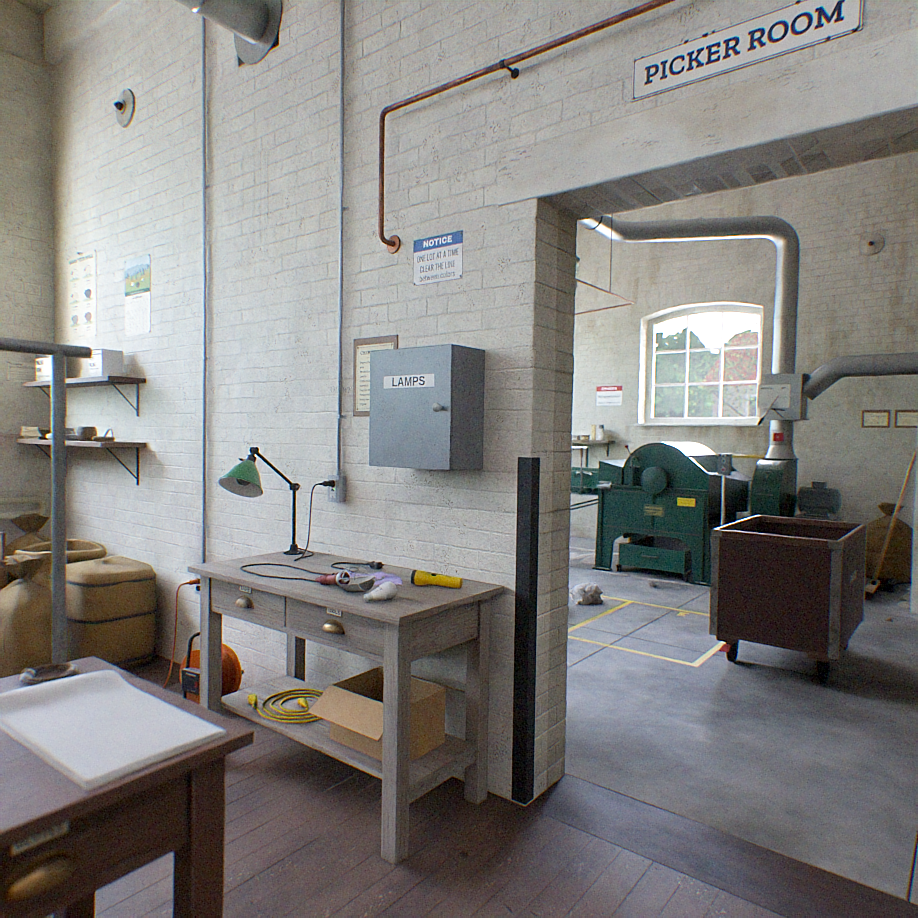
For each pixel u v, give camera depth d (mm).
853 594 3927
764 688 3578
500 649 2453
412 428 2432
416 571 2411
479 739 2398
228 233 3443
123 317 4132
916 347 6560
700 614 5048
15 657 3207
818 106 1788
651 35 2067
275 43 3288
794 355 6162
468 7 2489
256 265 3305
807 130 1805
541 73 2305
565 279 2503
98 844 1019
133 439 4086
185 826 1131
